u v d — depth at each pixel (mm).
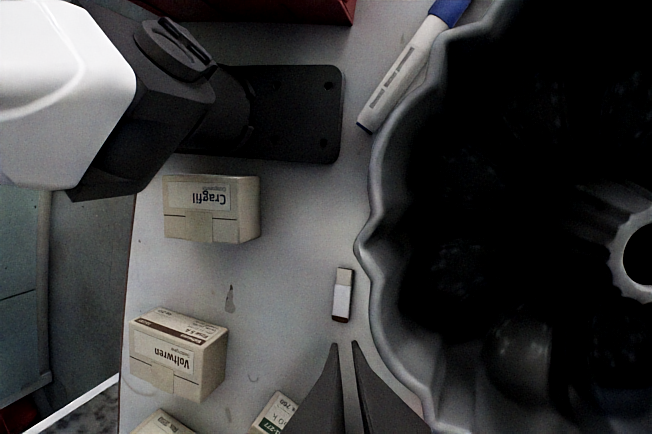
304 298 286
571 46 180
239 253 297
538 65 200
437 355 196
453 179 235
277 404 289
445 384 198
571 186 180
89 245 1378
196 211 262
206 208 259
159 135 160
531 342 233
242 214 257
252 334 305
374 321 170
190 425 343
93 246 1371
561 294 215
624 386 201
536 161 211
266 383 308
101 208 1329
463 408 181
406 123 164
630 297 134
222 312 311
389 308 184
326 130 250
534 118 216
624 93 194
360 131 254
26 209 1278
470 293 238
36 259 1376
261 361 306
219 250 302
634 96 193
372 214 163
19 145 104
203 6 240
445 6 210
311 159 256
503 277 230
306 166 270
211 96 177
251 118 265
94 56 113
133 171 167
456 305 235
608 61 185
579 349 222
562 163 204
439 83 149
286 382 302
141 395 358
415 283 231
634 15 147
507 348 235
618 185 155
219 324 313
